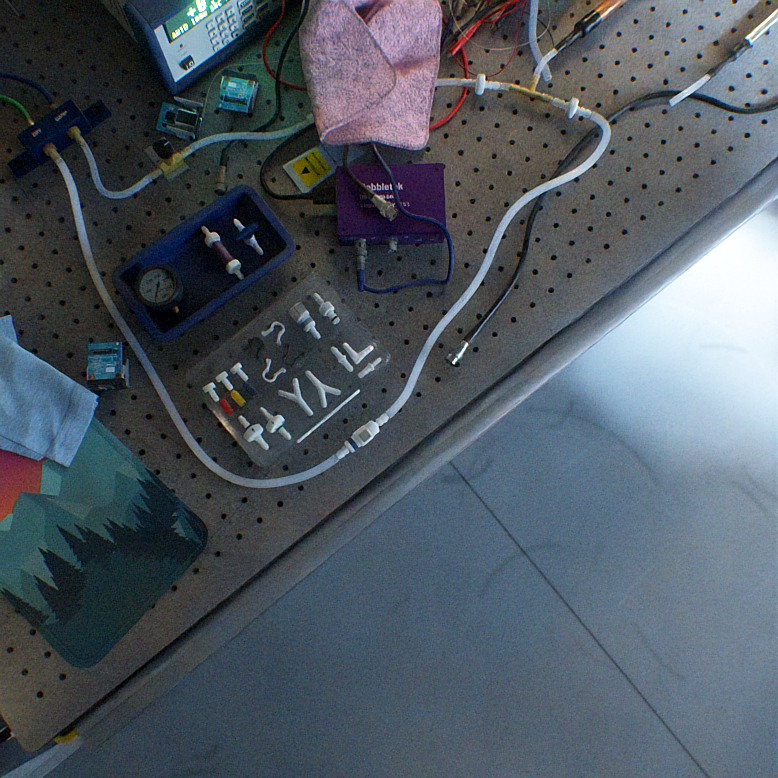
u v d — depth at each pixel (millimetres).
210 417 731
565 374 1667
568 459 1629
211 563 703
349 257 764
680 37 814
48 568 701
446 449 737
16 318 751
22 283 758
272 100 799
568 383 1663
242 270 758
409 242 759
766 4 826
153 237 768
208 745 1515
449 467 1626
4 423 719
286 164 782
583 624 1561
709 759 1509
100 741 684
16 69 806
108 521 710
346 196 747
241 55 810
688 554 1589
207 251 762
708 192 778
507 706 1529
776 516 1605
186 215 773
